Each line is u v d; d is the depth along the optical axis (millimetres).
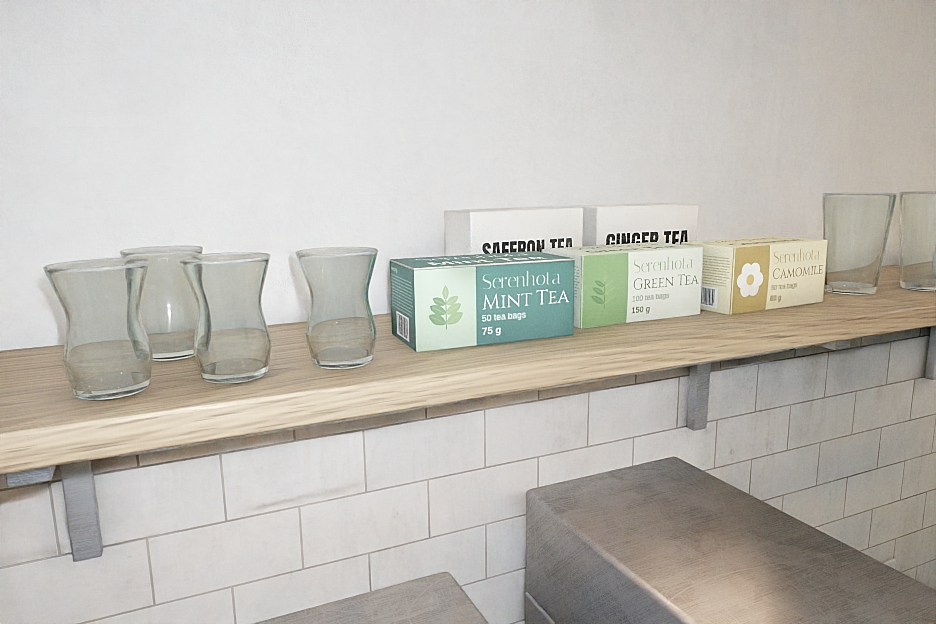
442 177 743
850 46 970
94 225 610
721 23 867
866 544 1184
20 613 634
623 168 841
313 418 462
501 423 822
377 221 720
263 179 665
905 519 1222
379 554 783
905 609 543
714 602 555
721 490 755
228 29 629
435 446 789
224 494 695
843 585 576
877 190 1047
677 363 593
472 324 573
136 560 670
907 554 1244
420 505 794
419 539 802
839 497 1129
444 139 736
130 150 612
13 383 485
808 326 656
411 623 659
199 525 690
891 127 1036
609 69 809
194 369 515
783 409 1033
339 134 688
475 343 577
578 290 637
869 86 1001
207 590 705
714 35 865
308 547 744
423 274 549
